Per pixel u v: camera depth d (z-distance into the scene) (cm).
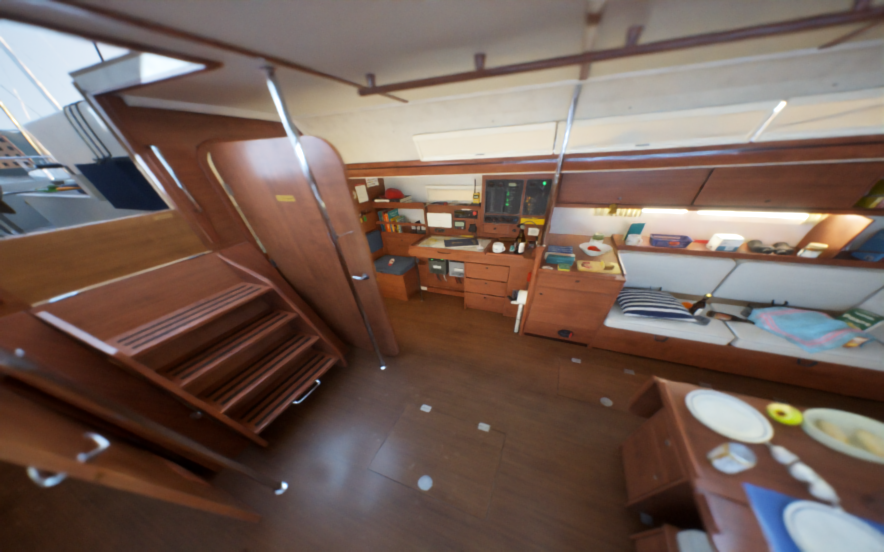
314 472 136.2
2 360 51.3
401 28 61.6
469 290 245.8
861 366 141.8
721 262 174.3
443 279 287.3
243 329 148.9
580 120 128.4
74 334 99.0
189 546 112.4
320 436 153.3
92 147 148.0
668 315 169.3
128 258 121.8
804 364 152.3
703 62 95.2
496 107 132.9
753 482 73.6
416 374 191.9
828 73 92.6
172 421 126.0
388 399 173.9
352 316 188.3
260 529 116.4
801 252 166.1
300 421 162.6
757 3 57.7
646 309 172.9
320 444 149.1
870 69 89.3
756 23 67.2
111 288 115.0
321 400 175.7
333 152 106.3
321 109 150.7
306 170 102.6
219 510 94.4
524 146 149.4
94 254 112.3
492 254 210.2
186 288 136.1
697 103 111.4
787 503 68.7
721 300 196.6
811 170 144.9
